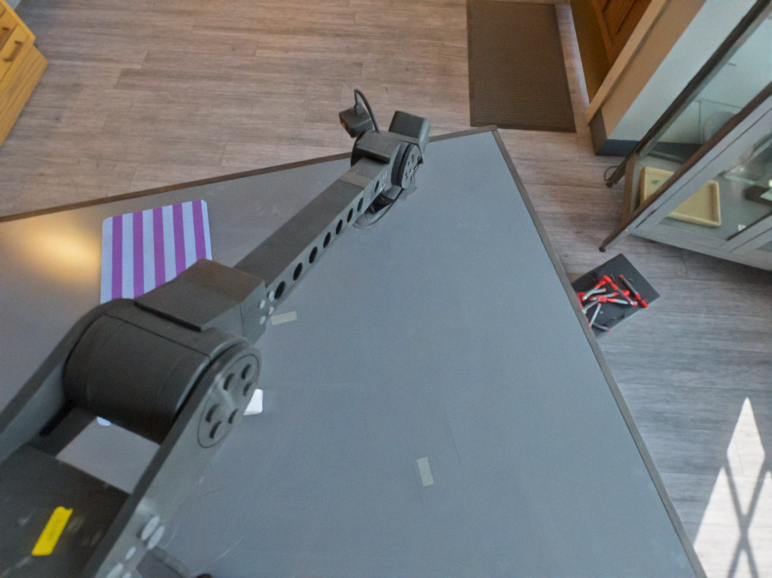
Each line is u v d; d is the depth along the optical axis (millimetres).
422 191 817
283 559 563
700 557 1309
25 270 729
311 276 737
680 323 1630
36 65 2068
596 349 693
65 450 612
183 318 209
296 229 327
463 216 795
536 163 1940
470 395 658
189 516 581
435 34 2295
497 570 564
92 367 190
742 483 1400
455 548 573
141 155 1907
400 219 789
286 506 589
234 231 770
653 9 1544
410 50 2237
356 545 572
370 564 563
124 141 1938
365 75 2152
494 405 653
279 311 708
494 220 793
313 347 684
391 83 2133
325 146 1953
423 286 734
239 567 558
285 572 557
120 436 622
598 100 1938
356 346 686
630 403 1500
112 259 738
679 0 1424
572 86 2153
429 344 691
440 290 731
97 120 1987
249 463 611
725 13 1326
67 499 173
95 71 2120
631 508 598
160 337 198
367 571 560
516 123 2031
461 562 566
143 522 173
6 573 151
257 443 622
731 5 1302
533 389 664
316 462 613
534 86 2138
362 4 2387
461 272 746
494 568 564
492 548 574
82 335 197
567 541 579
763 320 1643
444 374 671
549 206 1843
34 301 706
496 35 2293
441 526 583
